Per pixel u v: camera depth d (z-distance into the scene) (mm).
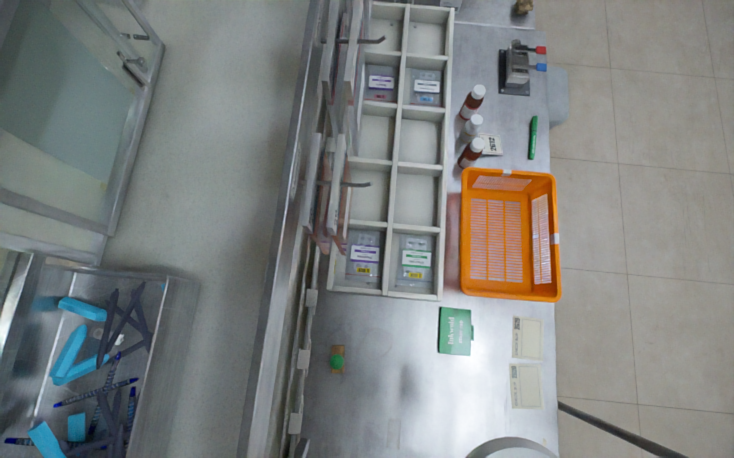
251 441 319
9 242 504
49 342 624
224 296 670
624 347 1620
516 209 908
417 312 843
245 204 713
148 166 730
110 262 682
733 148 1866
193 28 812
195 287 646
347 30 778
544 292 812
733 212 1781
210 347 648
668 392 1576
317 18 432
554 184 829
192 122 755
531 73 1004
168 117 757
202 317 660
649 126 1890
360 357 818
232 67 788
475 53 1018
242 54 797
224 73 785
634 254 1724
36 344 599
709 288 1689
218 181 724
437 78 989
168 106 763
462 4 1061
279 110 765
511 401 799
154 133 748
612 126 1887
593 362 1603
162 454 586
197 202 713
